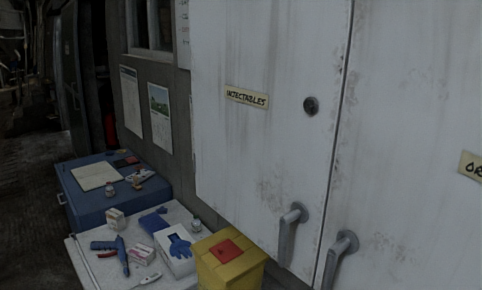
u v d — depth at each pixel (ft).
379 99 1.135
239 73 1.768
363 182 1.271
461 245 0.933
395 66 1.054
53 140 15.134
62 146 14.376
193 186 4.510
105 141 10.615
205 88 2.103
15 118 15.482
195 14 1.993
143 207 4.939
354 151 1.272
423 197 1.066
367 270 1.349
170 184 5.233
